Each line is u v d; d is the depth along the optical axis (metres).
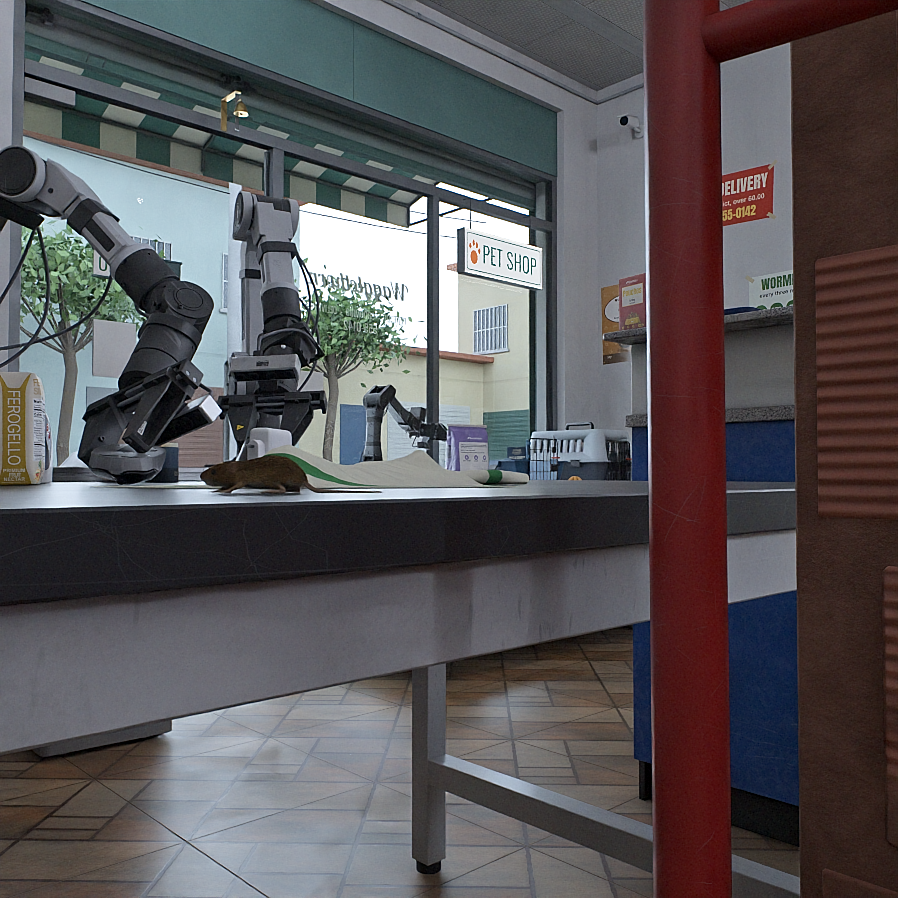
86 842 1.802
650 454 0.285
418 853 1.670
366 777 2.189
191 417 0.920
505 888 1.603
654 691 0.281
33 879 1.638
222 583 0.314
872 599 0.428
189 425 0.925
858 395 0.434
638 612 0.511
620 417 4.748
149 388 0.871
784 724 1.767
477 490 0.564
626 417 2.054
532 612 0.445
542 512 0.437
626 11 4.069
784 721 1.767
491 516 0.411
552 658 3.602
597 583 0.484
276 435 0.994
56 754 2.317
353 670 0.365
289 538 0.333
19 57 2.827
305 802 2.022
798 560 0.456
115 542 0.287
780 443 1.786
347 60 3.749
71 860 1.718
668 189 0.277
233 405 1.175
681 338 0.274
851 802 0.433
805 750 0.451
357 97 3.782
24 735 0.275
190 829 1.868
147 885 1.614
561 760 2.319
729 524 0.567
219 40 3.325
